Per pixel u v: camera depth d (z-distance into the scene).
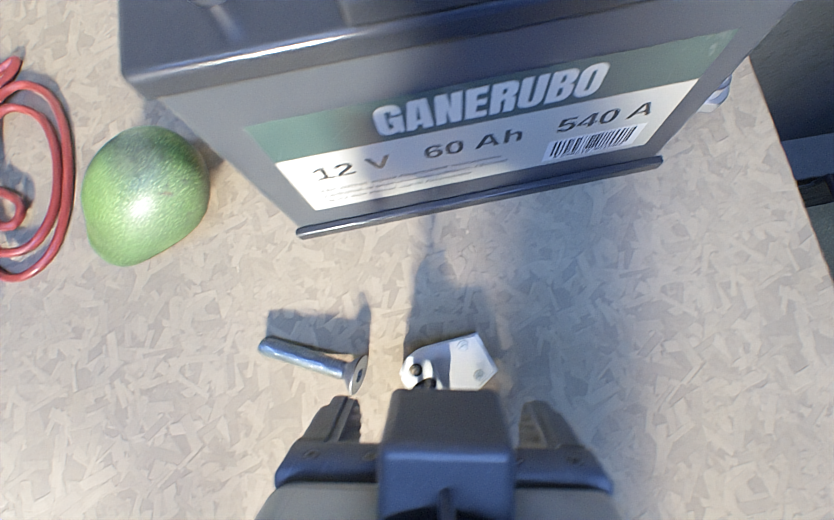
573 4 0.156
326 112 0.189
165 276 0.314
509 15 0.155
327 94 0.179
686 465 0.274
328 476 0.132
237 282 0.311
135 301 0.311
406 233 0.315
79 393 0.298
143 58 0.150
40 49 0.362
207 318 0.306
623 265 0.304
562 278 0.303
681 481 0.272
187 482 0.283
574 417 0.283
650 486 0.272
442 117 0.210
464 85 0.190
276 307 0.306
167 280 0.314
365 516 0.115
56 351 0.305
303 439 0.162
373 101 0.188
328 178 0.246
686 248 0.305
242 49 0.149
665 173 0.318
